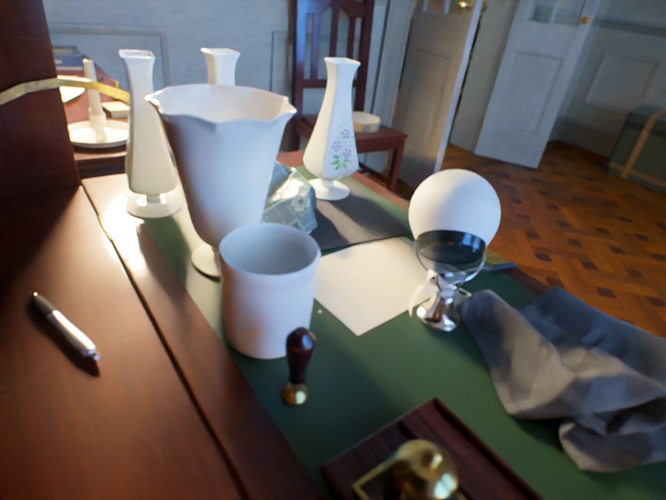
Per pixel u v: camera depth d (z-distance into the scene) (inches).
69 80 23.99
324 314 19.46
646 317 73.36
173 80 75.68
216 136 16.21
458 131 142.32
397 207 29.68
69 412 14.00
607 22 144.55
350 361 17.24
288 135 95.28
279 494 12.57
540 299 21.68
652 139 125.02
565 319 20.48
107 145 33.82
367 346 18.06
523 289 22.95
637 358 18.45
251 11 77.66
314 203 27.09
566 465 14.37
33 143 24.72
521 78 123.30
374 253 24.28
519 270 24.59
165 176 23.93
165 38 71.27
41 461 12.57
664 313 74.97
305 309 16.48
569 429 15.29
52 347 16.16
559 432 15.47
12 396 14.24
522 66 121.85
